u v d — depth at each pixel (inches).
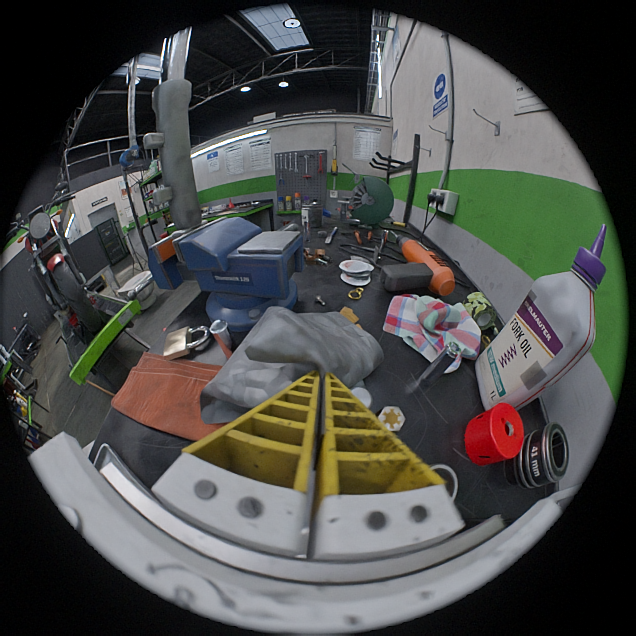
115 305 32.50
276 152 55.50
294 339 3.68
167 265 8.98
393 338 9.08
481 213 11.09
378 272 14.70
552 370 2.07
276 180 64.88
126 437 4.09
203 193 72.62
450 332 8.29
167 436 4.83
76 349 18.47
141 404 5.46
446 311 8.06
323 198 67.91
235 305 9.46
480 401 5.66
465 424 5.07
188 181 6.44
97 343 19.73
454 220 16.78
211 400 5.64
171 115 2.96
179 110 3.03
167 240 8.07
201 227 8.36
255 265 7.78
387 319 10.13
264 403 2.17
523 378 3.36
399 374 7.42
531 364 3.08
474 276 13.76
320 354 3.61
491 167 7.15
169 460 4.09
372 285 13.04
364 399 4.24
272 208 76.05
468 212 13.38
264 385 4.49
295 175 62.16
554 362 2.01
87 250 40.62
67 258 13.08
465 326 8.99
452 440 4.72
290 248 8.20
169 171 5.30
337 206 69.98
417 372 7.41
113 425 4.21
